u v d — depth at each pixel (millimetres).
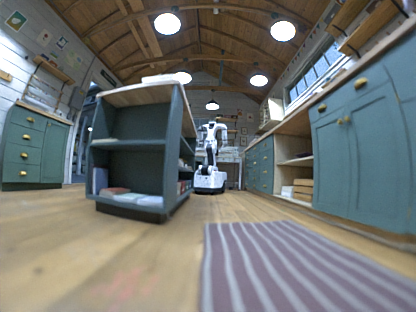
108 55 1805
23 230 197
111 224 607
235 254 451
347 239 379
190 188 1890
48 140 874
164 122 966
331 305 119
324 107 658
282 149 1573
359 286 121
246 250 480
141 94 830
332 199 609
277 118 2349
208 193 2348
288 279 265
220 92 3841
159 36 2098
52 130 913
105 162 928
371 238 291
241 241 567
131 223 689
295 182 1190
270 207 1291
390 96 179
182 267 368
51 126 888
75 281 165
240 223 798
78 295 132
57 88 1016
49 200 628
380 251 186
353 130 442
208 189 2099
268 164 1749
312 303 150
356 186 426
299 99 1768
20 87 443
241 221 884
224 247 507
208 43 2704
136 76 2884
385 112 227
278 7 956
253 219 921
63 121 1044
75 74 1261
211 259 414
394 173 208
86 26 936
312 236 503
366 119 346
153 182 940
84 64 1360
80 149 3680
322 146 732
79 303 114
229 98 3821
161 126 965
